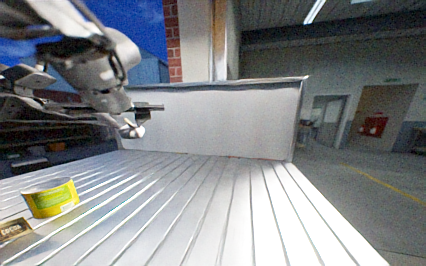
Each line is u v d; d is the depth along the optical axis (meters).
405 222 1.039
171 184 0.448
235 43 1.843
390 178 1.797
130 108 0.239
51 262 0.207
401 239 0.892
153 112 0.792
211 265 0.205
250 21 2.249
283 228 0.275
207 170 0.567
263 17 2.173
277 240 0.248
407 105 2.972
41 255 0.217
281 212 0.321
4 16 0.097
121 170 0.558
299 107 0.597
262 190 0.417
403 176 1.864
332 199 1.321
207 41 0.733
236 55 2.066
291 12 2.074
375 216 1.099
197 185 0.443
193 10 0.705
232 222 0.289
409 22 2.068
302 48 3.031
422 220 1.061
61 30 0.106
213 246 0.236
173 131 0.802
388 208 1.198
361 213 1.132
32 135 3.022
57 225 0.277
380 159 2.623
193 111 0.739
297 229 0.273
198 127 0.759
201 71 0.786
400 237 0.907
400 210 1.174
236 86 0.658
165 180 0.475
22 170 1.312
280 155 0.703
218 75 0.831
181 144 0.823
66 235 0.254
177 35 0.757
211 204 0.348
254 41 2.545
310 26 2.330
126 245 0.236
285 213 0.318
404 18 2.067
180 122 0.780
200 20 0.711
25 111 0.215
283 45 3.029
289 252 0.226
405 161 2.517
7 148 2.717
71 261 0.209
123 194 0.388
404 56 2.717
